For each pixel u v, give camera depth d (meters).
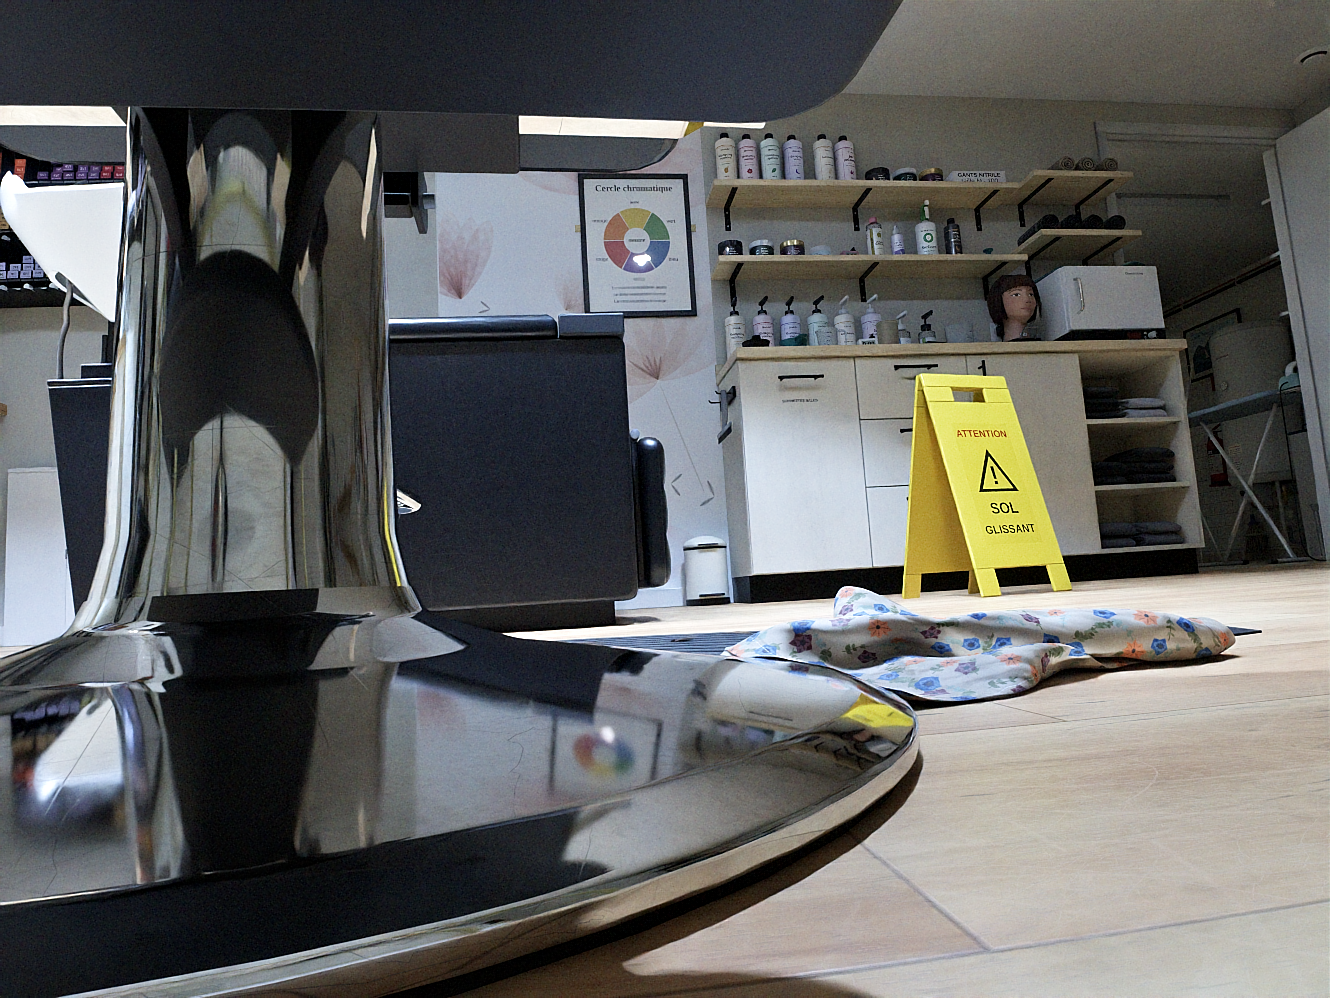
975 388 2.271
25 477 2.937
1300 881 0.161
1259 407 4.457
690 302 3.429
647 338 3.397
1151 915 0.151
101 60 0.255
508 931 0.140
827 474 3.004
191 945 0.124
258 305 0.347
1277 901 0.152
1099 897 0.161
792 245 3.370
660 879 0.159
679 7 0.250
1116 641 0.502
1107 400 3.256
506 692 0.267
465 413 1.692
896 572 3.061
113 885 0.134
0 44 0.243
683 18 0.255
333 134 0.380
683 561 3.302
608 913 0.151
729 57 0.276
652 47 0.268
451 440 1.682
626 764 0.202
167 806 0.167
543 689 0.275
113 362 0.360
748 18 0.257
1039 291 3.450
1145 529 3.217
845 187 3.388
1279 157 3.884
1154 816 0.210
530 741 0.216
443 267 3.330
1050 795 0.237
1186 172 4.784
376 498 0.378
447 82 0.280
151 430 0.336
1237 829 0.195
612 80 0.285
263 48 0.256
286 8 0.239
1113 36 3.333
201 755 0.197
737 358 3.011
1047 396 3.150
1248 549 6.423
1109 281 3.296
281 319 0.351
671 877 0.161
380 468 0.384
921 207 3.498
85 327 3.131
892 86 3.614
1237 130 3.868
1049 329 3.393
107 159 0.618
